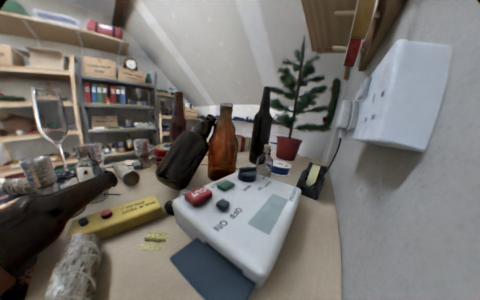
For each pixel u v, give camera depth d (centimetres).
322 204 23.4
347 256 11.3
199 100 204.1
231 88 145.9
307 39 63.1
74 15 52.5
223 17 69.4
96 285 5.9
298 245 13.8
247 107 163.2
